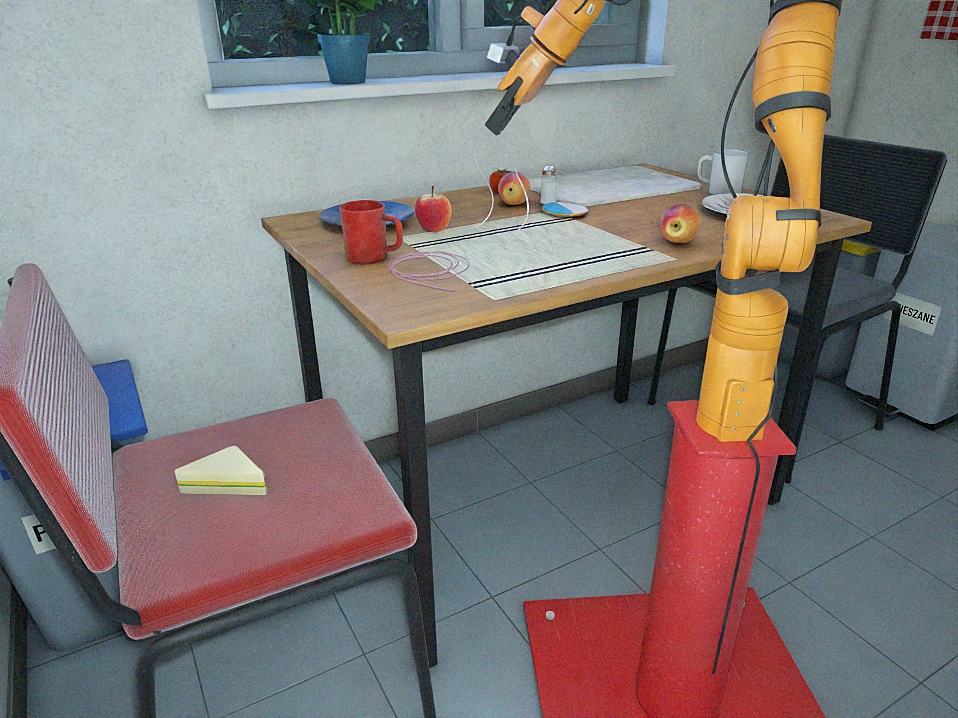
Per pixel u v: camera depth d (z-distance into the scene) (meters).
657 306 2.304
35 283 0.986
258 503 1.076
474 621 1.467
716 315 0.927
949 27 1.999
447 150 1.699
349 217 1.197
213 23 1.436
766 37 0.870
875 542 1.672
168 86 1.350
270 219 1.497
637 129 1.966
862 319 1.786
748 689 1.303
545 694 1.297
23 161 1.282
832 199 1.979
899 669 1.354
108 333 1.476
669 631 1.140
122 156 1.358
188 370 1.596
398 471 1.939
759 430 0.965
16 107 1.244
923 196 1.786
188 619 0.916
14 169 1.280
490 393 2.088
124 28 1.277
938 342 1.990
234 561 0.965
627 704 1.277
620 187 1.686
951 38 2.001
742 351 0.910
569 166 1.900
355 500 1.081
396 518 1.043
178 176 1.422
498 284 1.140
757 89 0.875
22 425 0.720
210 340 1.593
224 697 1.310
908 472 1.918
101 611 0.854
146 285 1.476
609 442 2.059
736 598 1.086
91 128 1.314
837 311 1.750
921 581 1.558
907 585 1.548
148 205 1.416
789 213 0.830
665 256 1.259
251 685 1.333
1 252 1.321
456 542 1.682
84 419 0.949
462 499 1.828
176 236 1.467
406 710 1.283
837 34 2.215
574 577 1.577
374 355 1.830
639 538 1.690
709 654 1.132
